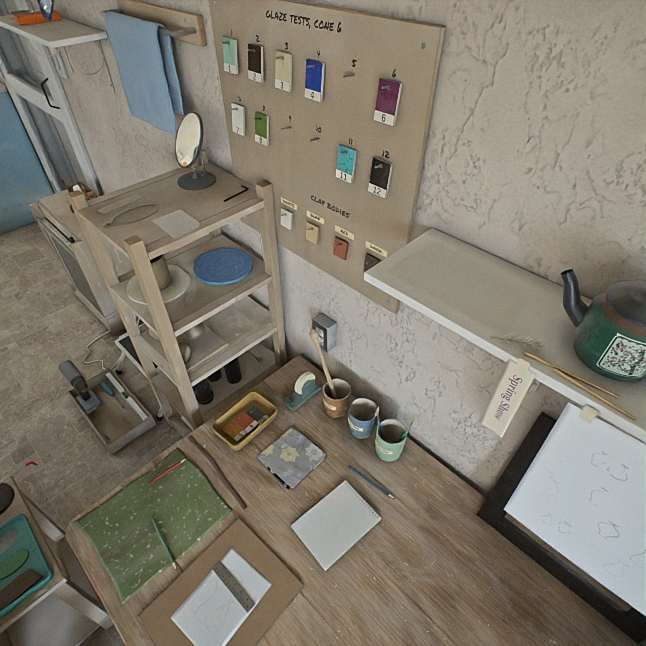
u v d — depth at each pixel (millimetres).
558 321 752
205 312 1358
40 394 2178
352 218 1115
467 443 1274
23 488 1831
